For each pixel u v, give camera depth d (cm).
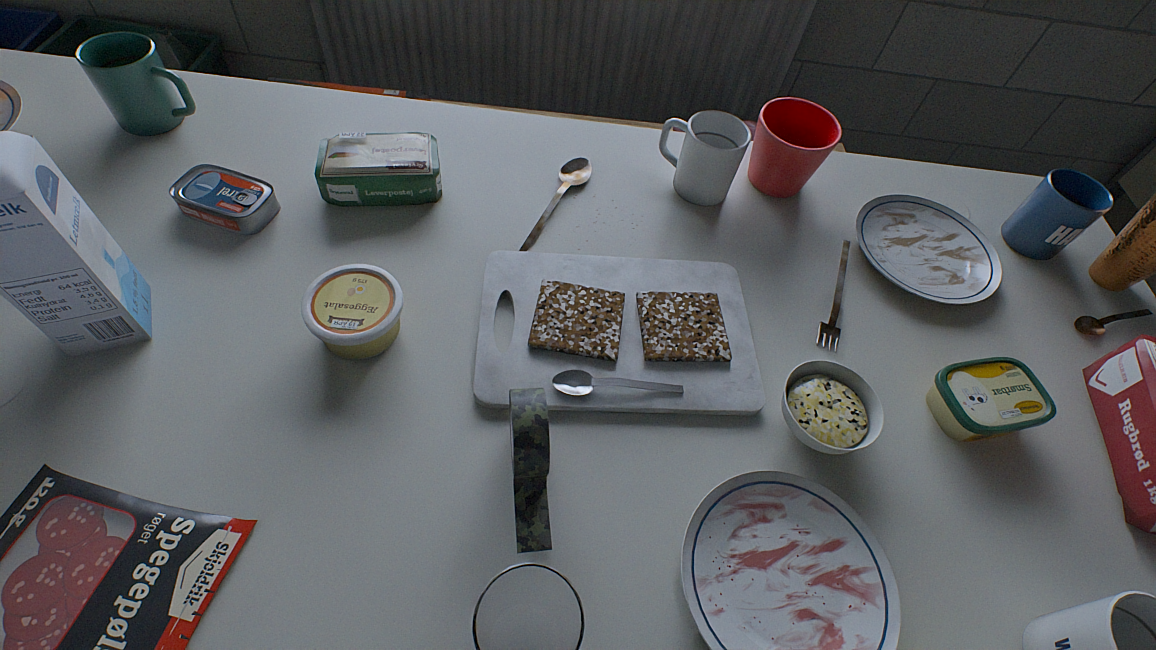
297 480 52.7
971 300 72.4
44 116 75.3
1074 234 75.8
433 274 67.7
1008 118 182.0
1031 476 61.2
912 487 59.0
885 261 75.6
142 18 168.3
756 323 68.8
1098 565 56.4
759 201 81.1
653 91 168.6
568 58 162.2
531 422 50.1
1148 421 58.6
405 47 161.2
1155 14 155.4
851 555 53.3
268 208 68.5
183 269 64.3
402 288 66.0
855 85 175.4
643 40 156.7
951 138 188.7
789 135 82.8
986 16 157.7
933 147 191.7
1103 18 156.8
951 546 55.9
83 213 51.5
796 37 154.2
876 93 177.1
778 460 59.0
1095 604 46.3
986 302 74.8
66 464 51.3
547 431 50.1
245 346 59.8
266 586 47.6
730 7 148.8
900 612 51.9
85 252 50.1
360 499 52.4
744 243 76.1
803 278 73.7
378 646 46.1
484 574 49.9
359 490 52.8
